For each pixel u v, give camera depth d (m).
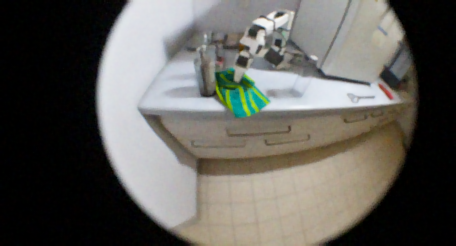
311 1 0.536
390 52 0.420
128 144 0.208
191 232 0.464
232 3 0.662
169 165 0.430
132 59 0.232
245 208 0.714
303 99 0.412
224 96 0.335
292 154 1.124
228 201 0.735
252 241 0.505
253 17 0.762
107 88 0.145
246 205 0.734
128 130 0.219
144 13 0.228
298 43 0.748
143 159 0.263
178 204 0.394
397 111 1.040
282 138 0.654
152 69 0.349
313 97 0.430
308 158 1.106
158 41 0.358
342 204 0.730
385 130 1.540
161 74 0.388
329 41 0.464
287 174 0.971
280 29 0.399
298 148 0.909
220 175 0.882
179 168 0.527
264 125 0.499
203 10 0.659
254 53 0.294
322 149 1.195
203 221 0.565
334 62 0.461
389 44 0.378
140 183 0.209
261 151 0.799
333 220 0.618
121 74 0.194
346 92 0.508
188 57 0.498
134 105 0.256
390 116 1.079
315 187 0.884
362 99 0.498
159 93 0.322
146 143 0.299
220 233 0.520
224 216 0.636
